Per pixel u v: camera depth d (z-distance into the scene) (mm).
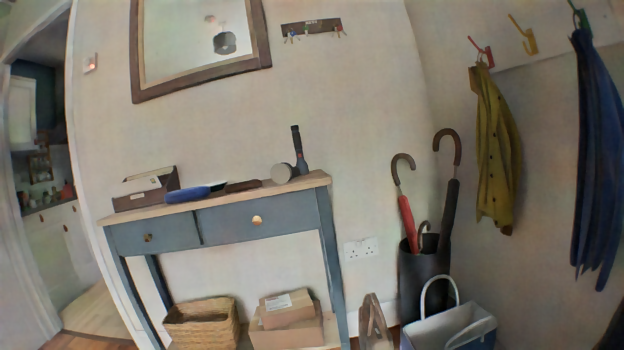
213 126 924
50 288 1299
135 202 783
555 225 407
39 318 943
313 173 837
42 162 1806
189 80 856
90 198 936
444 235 821
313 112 933
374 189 987
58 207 1614
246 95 913
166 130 915
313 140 949
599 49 182
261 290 1031
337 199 986
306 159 958
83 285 1770
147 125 907
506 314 590
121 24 824
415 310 835
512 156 530
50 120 1971
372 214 1002
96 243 955
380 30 892
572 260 316
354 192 985
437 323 745
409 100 940
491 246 688
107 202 944
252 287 1027
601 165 218
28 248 1041
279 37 883
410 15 864
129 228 707
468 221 819
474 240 788
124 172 930
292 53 896
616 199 183
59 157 2130
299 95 922
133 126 904
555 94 347
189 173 945
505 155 515
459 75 701
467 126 735
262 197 712
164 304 964
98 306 1510
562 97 329
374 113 943
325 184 701
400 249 870
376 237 1008
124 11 813
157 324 1045
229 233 722
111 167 923
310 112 933
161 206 732
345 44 897
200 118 916
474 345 573
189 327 789
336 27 856
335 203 988
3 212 853
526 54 384
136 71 834
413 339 749
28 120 1414
